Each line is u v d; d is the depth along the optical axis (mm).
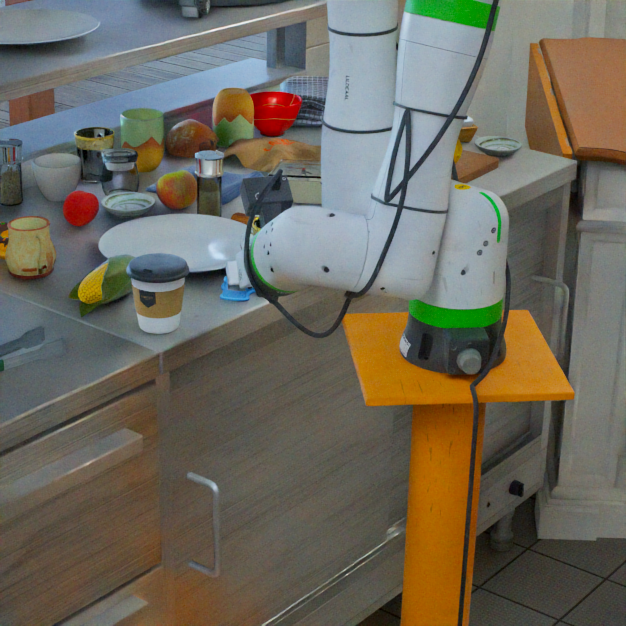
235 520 2481
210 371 2319
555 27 4398
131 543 2253
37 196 2797
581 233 3201
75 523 2141
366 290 2051
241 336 2337
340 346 2592
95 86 6921
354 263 2032
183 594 2420
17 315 2299
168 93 3242
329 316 2543
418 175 2030
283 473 2555
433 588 2360
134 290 2231
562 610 3183
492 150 3043
